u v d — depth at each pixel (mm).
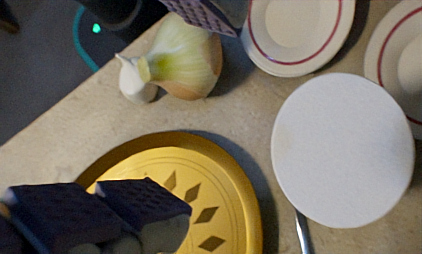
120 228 84
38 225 73
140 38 416
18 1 1591
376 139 196
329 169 201
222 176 373
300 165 205
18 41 1580
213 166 376
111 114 420
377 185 194
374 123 196
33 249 72
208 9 88
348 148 199
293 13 363
